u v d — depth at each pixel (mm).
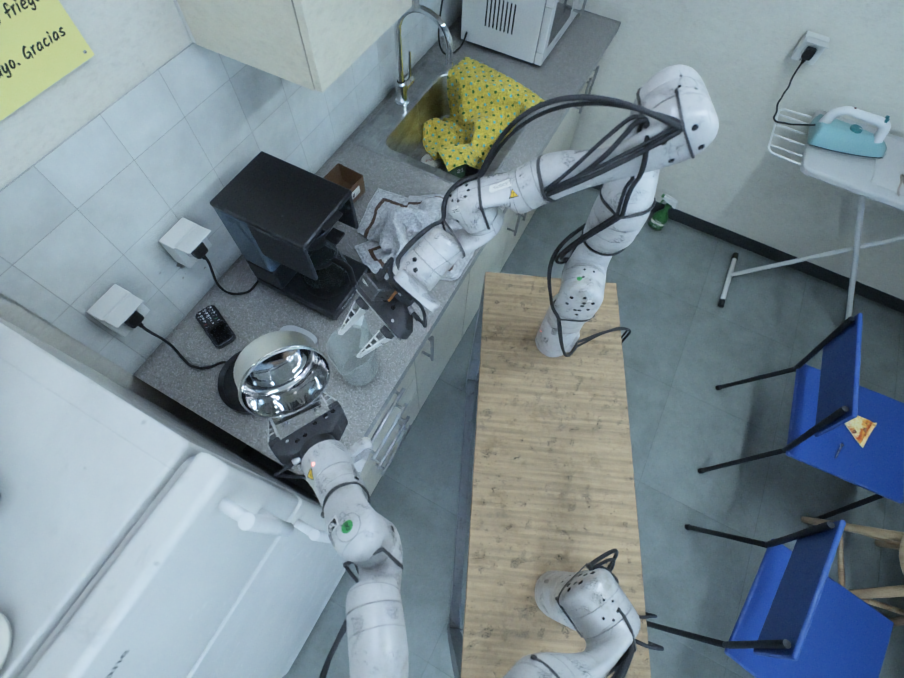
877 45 1624
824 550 1160
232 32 865
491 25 1752
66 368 632
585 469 1093
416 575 1806
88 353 1052
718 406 2152
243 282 1330
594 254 913
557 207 2671
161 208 1053
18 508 550
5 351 640
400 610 557
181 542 558
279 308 1295
